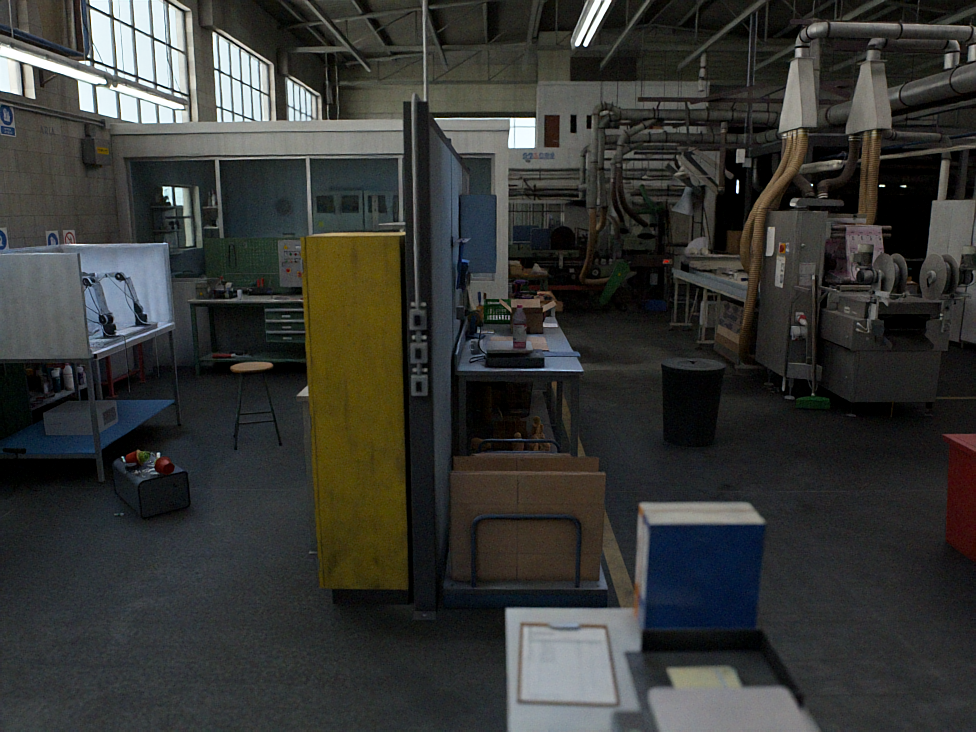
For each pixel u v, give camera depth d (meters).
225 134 8.200
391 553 3.350
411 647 3.070
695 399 5.592
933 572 3.669
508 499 3.289
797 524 4.270
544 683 1.657
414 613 3.324
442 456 3.740
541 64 18.237
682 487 4.866
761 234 7.534
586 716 1.551
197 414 6.633
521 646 1.804
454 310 4.765
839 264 7.283
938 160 16.941
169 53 9.937
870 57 7.555
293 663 2.952
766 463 5.322
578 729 1.511
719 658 1.745
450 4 14.316
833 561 3.807
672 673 1.685
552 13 16.558
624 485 4.907
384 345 3.148
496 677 2.868
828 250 7.658
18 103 6.554
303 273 3.090
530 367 4.502
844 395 6.618
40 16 6.835
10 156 6.461
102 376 7.271
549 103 18.517
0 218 6.342
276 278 8.483
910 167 14.750
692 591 1.803
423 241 2.995
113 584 3.569
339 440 3.240
